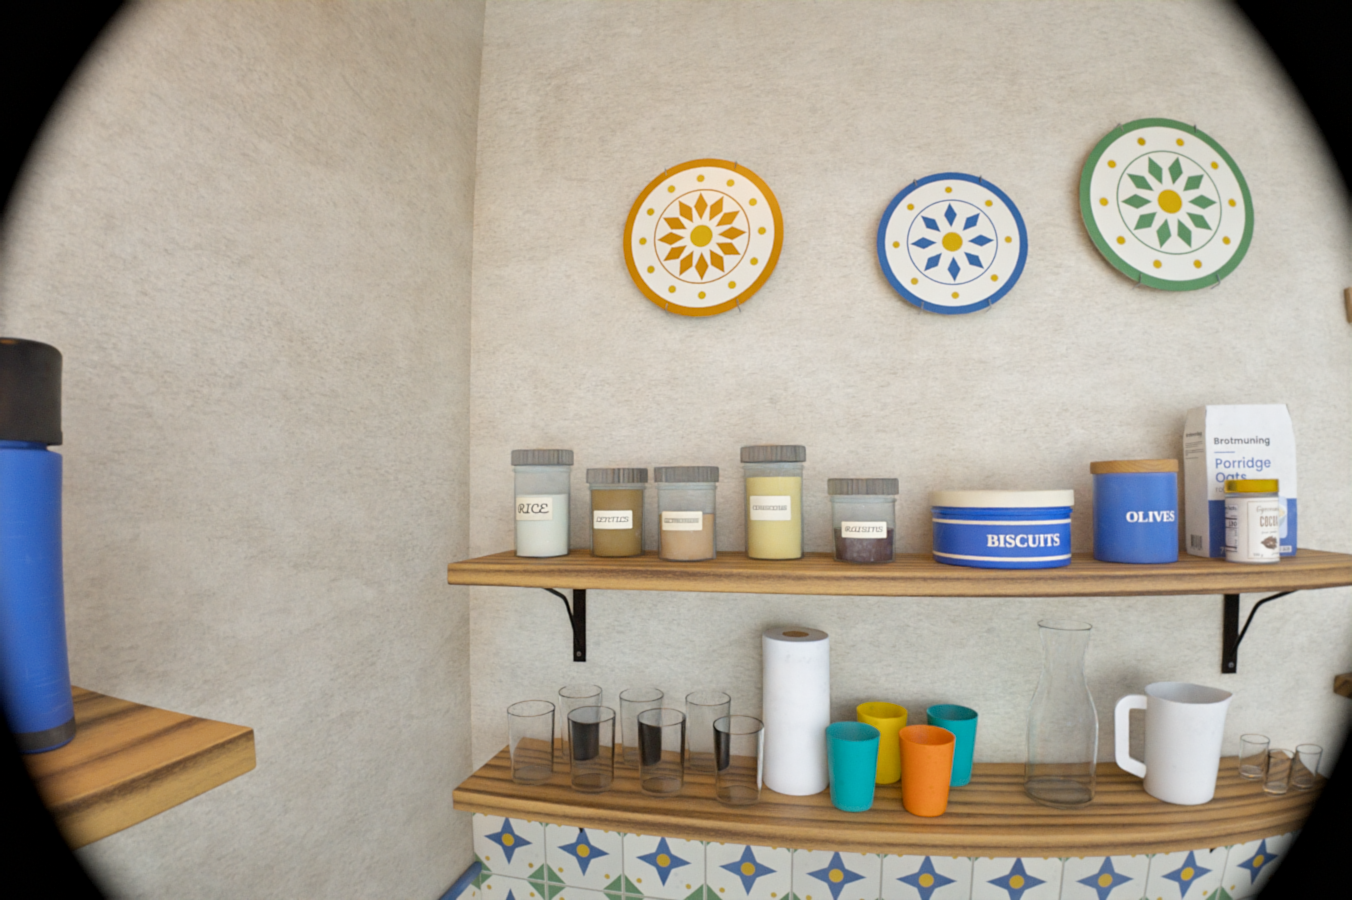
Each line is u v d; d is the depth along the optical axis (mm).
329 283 807
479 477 1158
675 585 836
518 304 1156
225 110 625
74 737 352
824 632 946
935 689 984
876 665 1004
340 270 827
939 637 986
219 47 605
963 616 980
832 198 1047
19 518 319
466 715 1128
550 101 1160
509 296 1160
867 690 1006
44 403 339
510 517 1143
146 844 511
